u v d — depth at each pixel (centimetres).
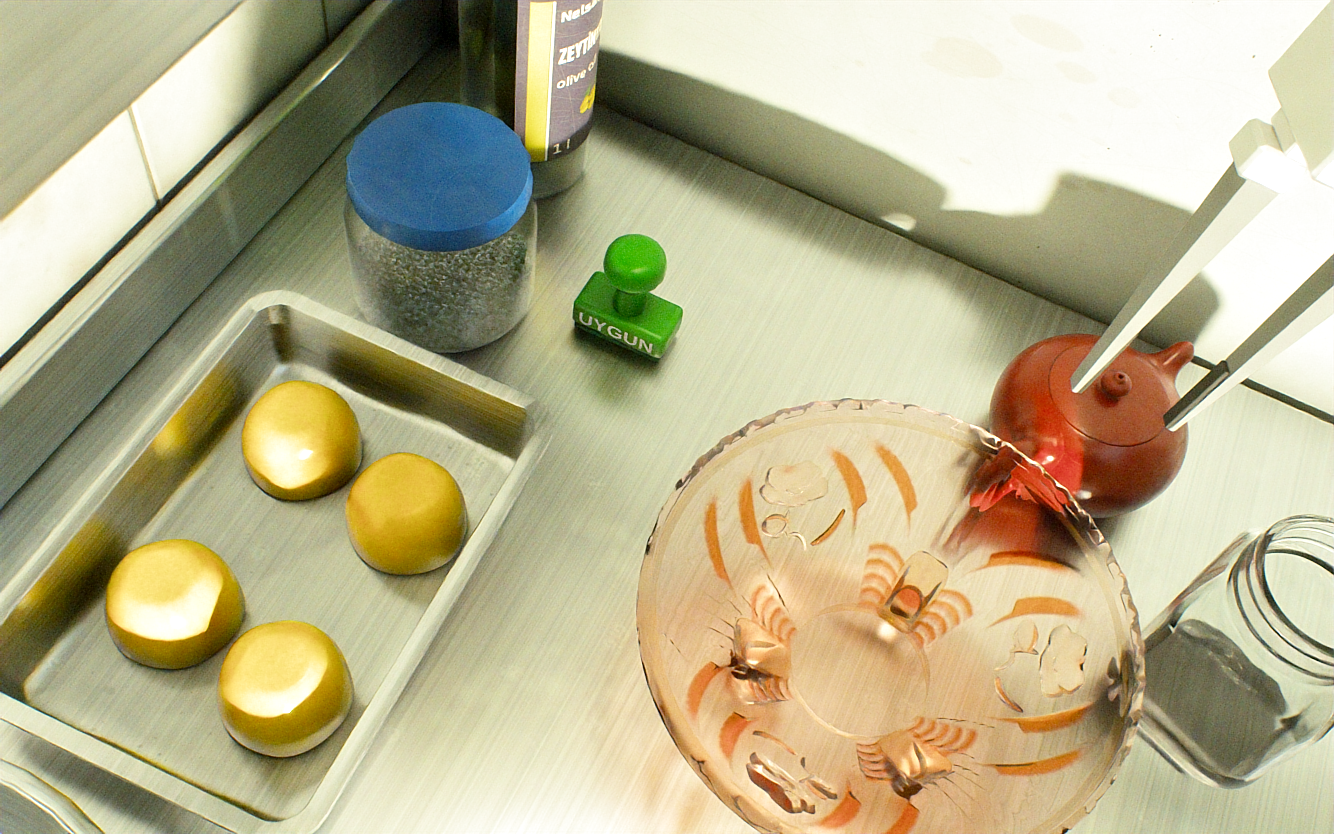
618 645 62.5
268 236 73.2
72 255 61.6
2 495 61.5
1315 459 74.6
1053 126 70.2
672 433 69.6
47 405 61.7
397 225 62.6
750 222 78.7
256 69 69.1
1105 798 61.6
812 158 79.3
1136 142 68.7
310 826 51.7
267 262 72.2
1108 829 60.8
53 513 62.3
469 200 64.0
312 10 71.7
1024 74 68.6
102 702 57.4
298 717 55.4
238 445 65.3
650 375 71.5
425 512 60.6
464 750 58.7
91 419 65.3
